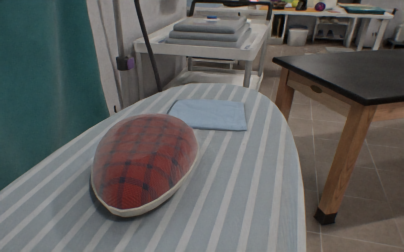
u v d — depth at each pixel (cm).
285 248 36.2
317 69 141.0
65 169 49.4
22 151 58.9
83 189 45.1
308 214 157.8
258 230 38.6
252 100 75.9
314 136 230.3
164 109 70.4
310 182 181.2
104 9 116.8
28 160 60.6
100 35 117.2
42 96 60.1
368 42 472.9
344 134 127.9
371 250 138.3
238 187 45.9
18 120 57.4
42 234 37.5
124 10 130.8
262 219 40.3
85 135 59.2
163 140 42.5
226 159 52.5
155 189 37.0
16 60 54.0
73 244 36.3
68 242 36.5
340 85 122.3
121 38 109.8
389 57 161.6
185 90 81.4
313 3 322.8
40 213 40.6
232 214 41.0
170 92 79.9
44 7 55.2
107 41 122.4
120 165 37.7
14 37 52.1
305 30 482.2
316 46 489.5
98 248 35.8
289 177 48.3
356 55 164.2
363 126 122.2
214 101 73.0
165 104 72.9
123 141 42.1
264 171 49.6
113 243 36.5
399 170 193.2
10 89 54.8
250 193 44.8
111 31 124.0
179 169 40.5
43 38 56.6
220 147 55.9
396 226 151.3
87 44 69.7
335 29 515.6
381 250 138.4
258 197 44.0
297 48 476.2
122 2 128.1
